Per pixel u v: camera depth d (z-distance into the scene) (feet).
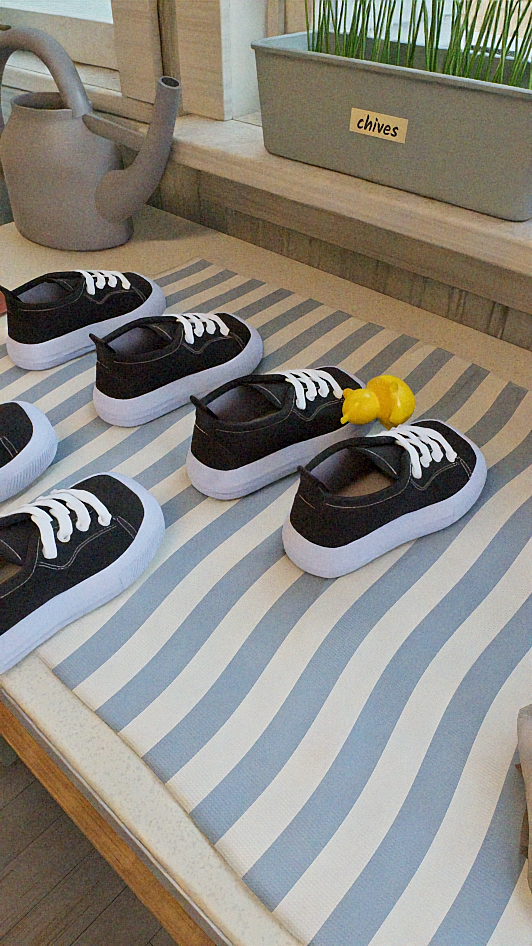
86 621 1.166
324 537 1.177
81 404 1.648
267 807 0.932
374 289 2.127
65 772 1.045
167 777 0.962
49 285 1.799
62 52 2.042
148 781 0.962
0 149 2.256
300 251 2.259
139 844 0.907
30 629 1.088
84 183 2.162
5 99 2.932
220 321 1.670
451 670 1.097
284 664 1.105
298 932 0.817
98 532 1.148
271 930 0.823
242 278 2.164
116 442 1.538
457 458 1.310
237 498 1.401
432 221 1.564
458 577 1.244
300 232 2.167
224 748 0.996
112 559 1.165
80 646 1.127
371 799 0.941
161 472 1.461
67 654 1.115
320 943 0.808
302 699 1.058
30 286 1.753
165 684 1.076
